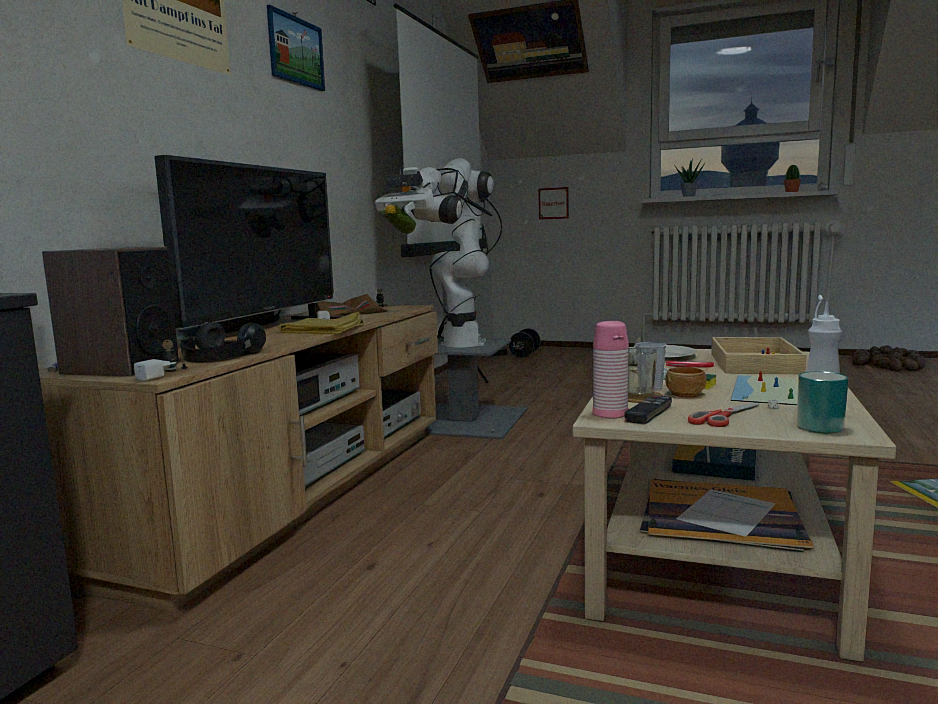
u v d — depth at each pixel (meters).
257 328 1.706
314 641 1.394
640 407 1.391
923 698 1.168
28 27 1.607
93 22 1.768
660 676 1.245
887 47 3.439
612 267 4.475
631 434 1.313
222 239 1.898
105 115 1.811
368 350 2.284
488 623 1.437
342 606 1.521
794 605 1.460
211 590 1.608
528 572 1.643
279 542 1.846
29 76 1.613
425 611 1.490
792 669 1.253
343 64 2.894
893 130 3.795
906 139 3.790
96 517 1.521
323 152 2.775
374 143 3.165
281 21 2.481
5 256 1.574
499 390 3.483
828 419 1.241
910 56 3.449
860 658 1.266
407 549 1.782
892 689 1.192
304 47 2.618
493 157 4.610
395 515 1.997
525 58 3.944
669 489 1.674
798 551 1.365
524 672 1.269
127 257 1.457
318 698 1.223
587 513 1.391
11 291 1.590
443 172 2.612
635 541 1.431
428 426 2.843
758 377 1.653
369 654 1.345
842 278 4.018
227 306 1.926
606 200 4.414
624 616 1.439
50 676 1.309
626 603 1.488
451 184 2.583
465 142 3.501
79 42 1.732
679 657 1.299
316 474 2.052
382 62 3.210
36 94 1.631
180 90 2.052
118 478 1.475
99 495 1.505
